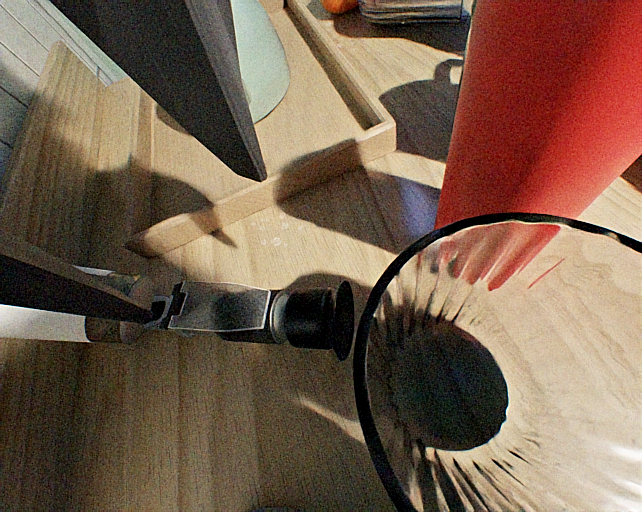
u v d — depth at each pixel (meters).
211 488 0.136
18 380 0.154
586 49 0.051
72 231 0.231
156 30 0.056
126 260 0.223
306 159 0.191
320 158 0.191
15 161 0.216
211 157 0.250
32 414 0.153
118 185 0.273
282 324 0.136
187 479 0.141
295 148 0.229
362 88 0.213
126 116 0.335
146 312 0.063
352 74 0.224
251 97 0.234
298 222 0.199
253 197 0.198
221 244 0.207
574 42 0.051
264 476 0.133
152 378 0.170
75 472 0.155
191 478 0.140
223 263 0.198
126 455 0.153
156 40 0.058
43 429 0.155
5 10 0.297
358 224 0.187
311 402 0.143
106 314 0.055
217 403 0.154
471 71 0.074
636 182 0.156
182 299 0.145
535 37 0.054
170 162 0.262
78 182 0.261
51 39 0.349
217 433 0.147
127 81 0.381
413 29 0.277
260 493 0.131
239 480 0.135
